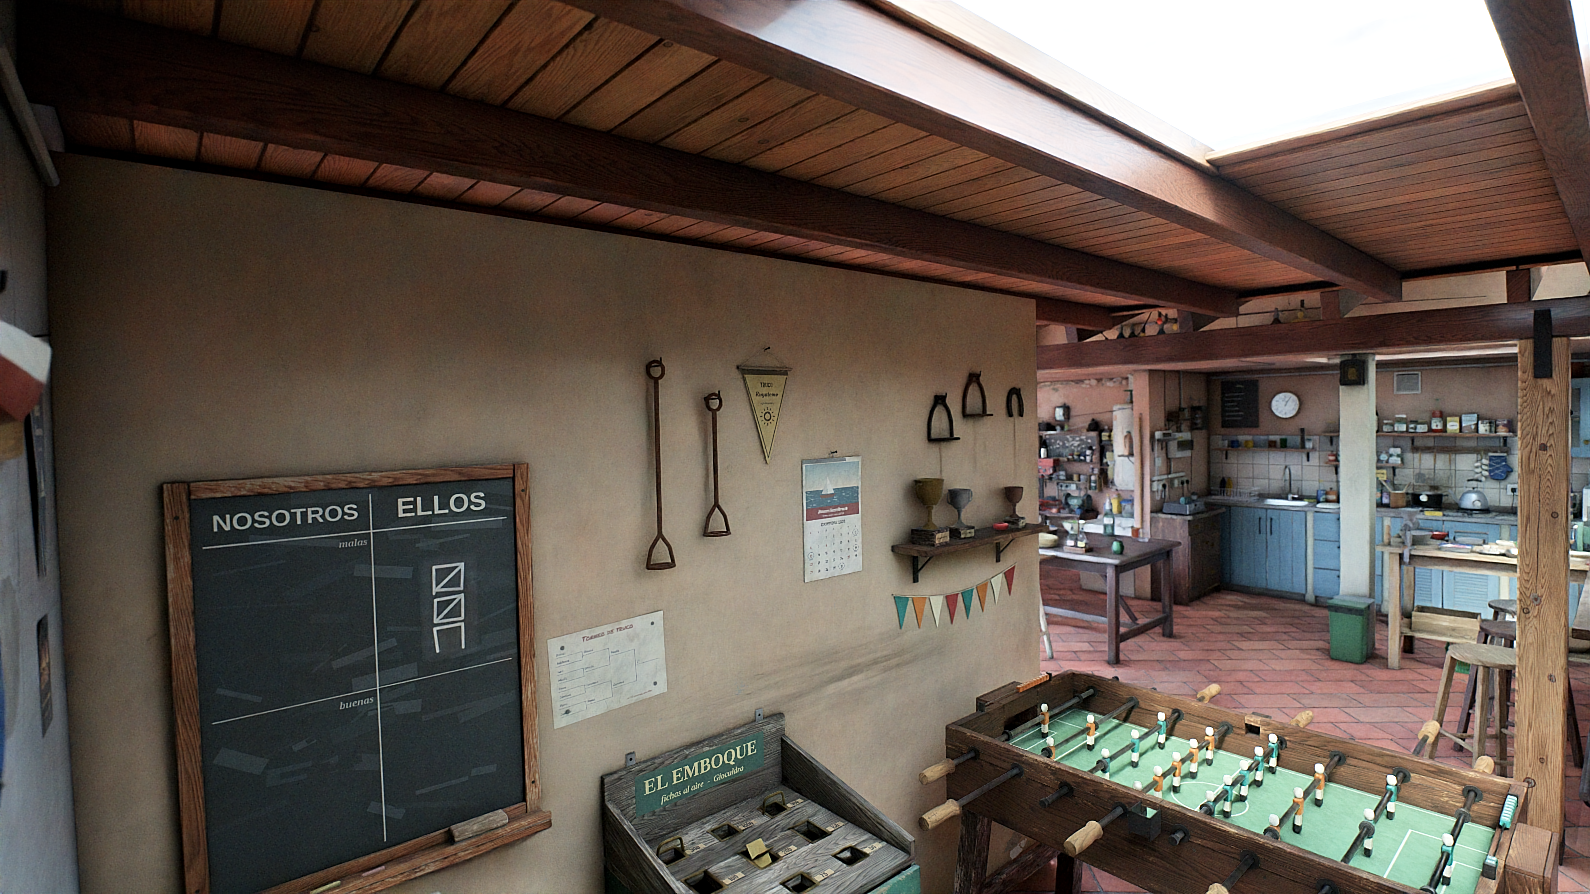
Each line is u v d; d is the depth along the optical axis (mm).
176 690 1243
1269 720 2254
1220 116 1599
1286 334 3558
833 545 2277
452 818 1545
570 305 1730
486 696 1591
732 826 1907
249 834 1316
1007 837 2901
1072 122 1365
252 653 1321
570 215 2071
